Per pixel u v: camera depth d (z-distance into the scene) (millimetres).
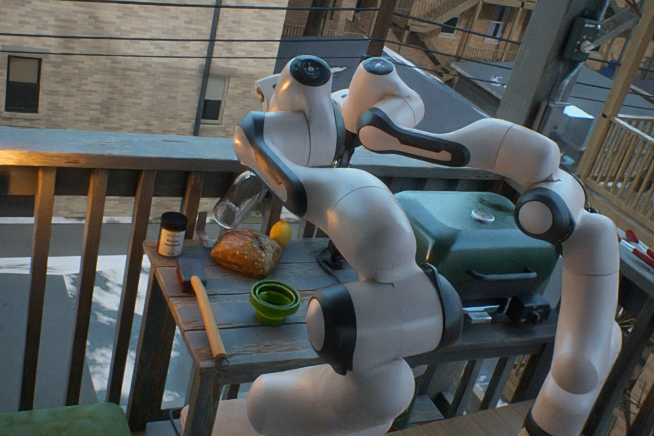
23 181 1950
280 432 1297
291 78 1314
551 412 1747
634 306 2159
